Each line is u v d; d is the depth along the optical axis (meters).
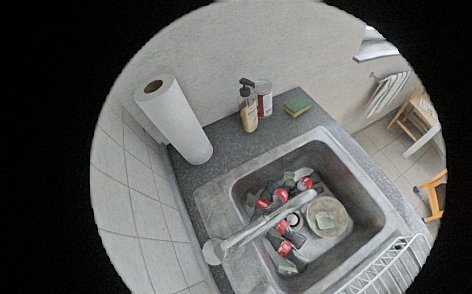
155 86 0.310
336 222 0.566
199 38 0.343
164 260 0.256
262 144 0.535
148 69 0.333
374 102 1.018
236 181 0.484
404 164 1.498
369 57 0.665
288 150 0.520
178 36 0.312
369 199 0.463
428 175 1.438
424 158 1.526
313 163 0.650
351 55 0.657
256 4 0.331
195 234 0.411
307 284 0.384
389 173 1.459
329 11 0.424
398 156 1.539
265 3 0.337
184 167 0.504
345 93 0.905
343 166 0.507
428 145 1.601
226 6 0.304
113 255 0.154
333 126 0.563
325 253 0.536
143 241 0.230
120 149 0.280
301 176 0.668
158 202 0.341
